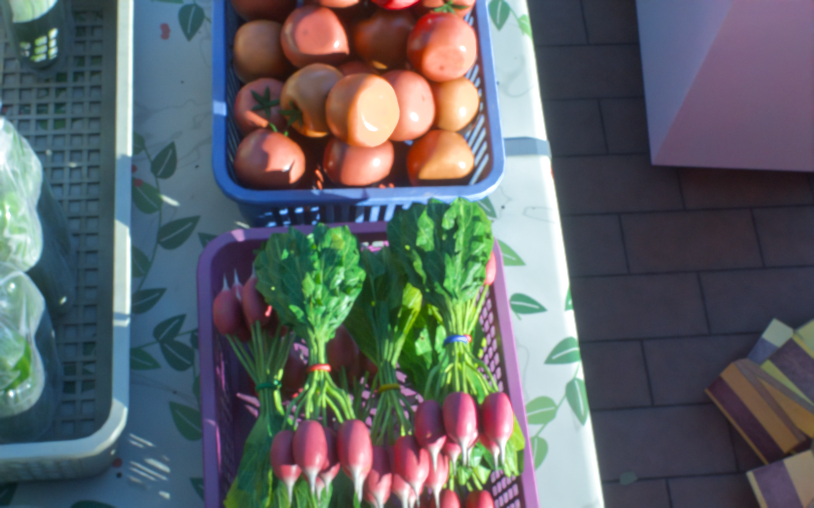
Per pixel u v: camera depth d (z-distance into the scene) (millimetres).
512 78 1263
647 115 2254
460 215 965
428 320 1022
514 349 1026
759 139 2135
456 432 887
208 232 1161
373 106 1028
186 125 1208
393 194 1080
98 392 1082
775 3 1796
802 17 1826
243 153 1076
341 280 946
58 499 1042
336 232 960
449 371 936
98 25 1247
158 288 1132
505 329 1033
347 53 1127
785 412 1985
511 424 901
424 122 1084
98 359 1095
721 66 1938
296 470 882
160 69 1234
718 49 1898
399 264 970
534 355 1134
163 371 1098
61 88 1215
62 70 1220
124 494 1049
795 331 2042
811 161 2202
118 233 987
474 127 1174
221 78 1117
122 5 1082
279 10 1155
